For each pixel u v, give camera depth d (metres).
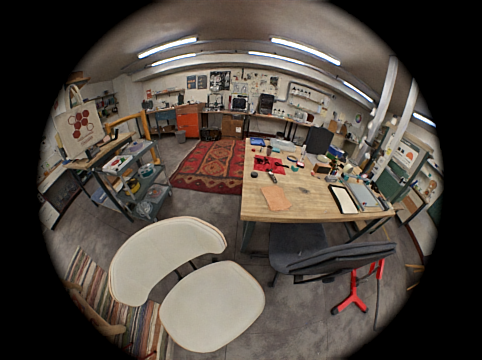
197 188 1.603
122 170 0.605
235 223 1.268
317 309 0.566
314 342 0.315
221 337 0.260
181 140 2.650
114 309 0.313
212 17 0.479
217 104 2.581
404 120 0.303
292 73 1.968
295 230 0.723
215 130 2.731
